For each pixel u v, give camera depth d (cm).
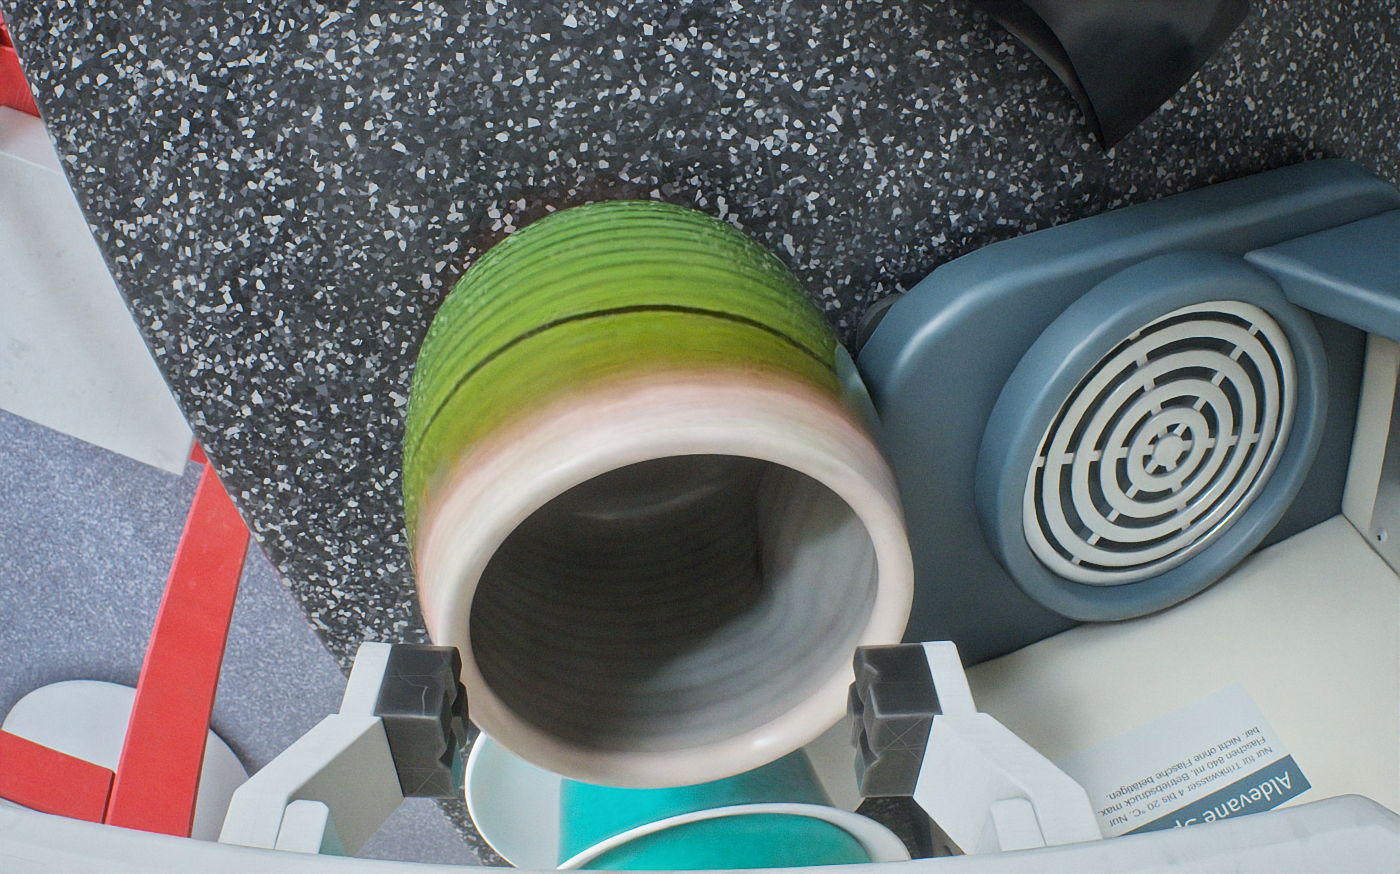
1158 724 24.2
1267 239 21.8
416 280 21.3
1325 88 22.4
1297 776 21.5
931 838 30.7
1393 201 21.9
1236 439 24.5
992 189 22.6
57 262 73.0
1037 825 11.8
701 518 24.4
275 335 21.3
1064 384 21.5
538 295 16.9
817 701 18.0
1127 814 22.4
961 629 26.8
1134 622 27.1
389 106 19.1
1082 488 24.1
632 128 20.4
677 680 20.5
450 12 18.3
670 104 20.3
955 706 13.9
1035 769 12.7
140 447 84.1
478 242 21.1
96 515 122.1
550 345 15.7
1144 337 22.0
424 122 19.5
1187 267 21.0
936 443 23.2
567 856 23.9
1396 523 24.3
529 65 19.3
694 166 21.1
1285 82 22.1
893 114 21.2
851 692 15.6
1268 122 22.7
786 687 19.1
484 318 17.3
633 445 14.1
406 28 18.3
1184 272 20.9
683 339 15.5
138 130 18.1
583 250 17.7
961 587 25.9
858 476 15.1
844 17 19.8
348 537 24.5
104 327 77.2
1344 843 10.2
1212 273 20.8
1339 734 22.0
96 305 76.0
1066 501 25.0
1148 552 25.9
